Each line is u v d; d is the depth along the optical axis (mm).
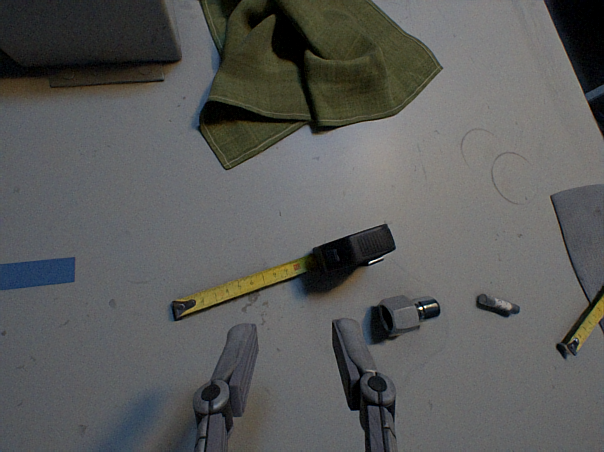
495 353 241
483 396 231
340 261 187
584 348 260
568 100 324
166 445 183
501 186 280
